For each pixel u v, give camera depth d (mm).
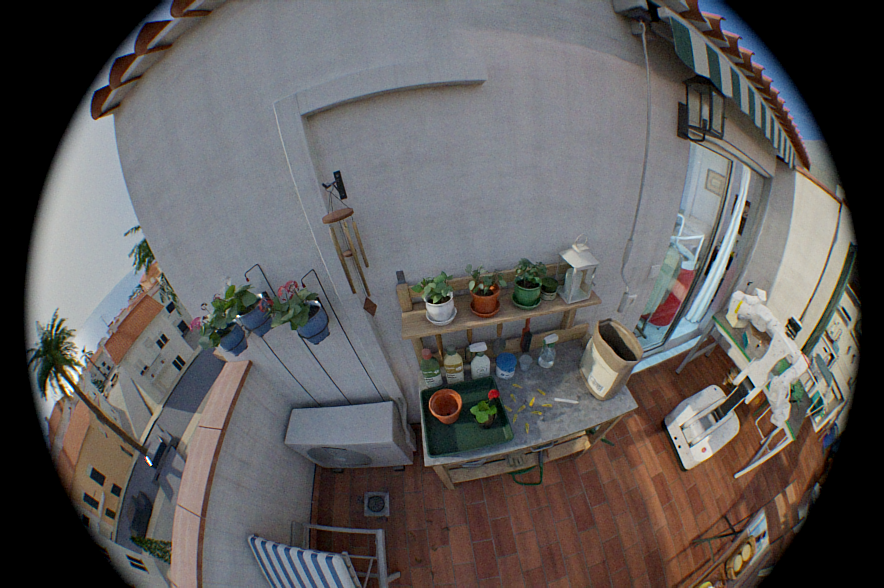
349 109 551
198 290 831
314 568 578
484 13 370
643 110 553
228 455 799
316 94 460
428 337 1199
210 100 375
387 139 634
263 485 950
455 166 716
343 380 1355
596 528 1016
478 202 804
